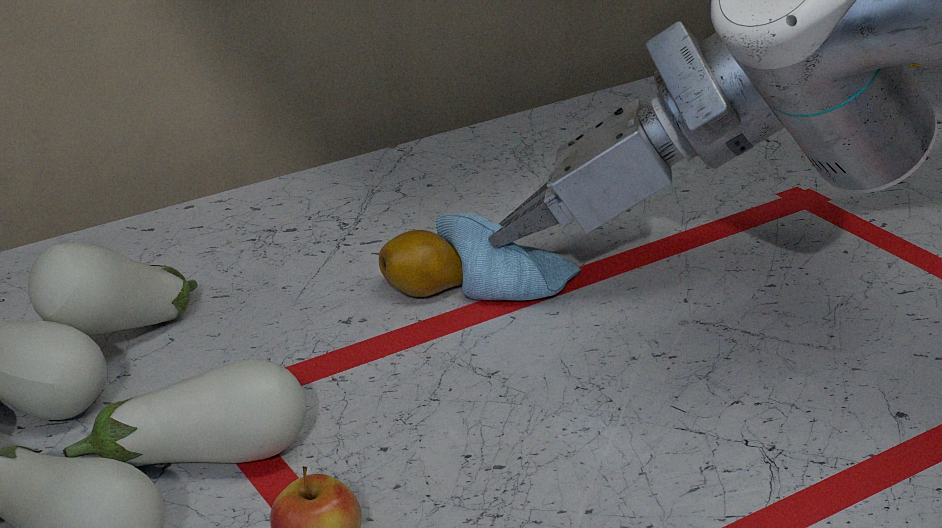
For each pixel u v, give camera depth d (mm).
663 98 1115
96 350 1060
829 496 984
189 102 1437
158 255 1309
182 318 1208
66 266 1074
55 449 1041
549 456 1029
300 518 893
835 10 911
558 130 1562
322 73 1510
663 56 1106
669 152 1141
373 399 1096
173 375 1129
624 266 1283
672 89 1094
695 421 1066
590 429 1058
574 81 1713
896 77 988
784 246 1315
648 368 1132
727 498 984
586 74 1719
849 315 1203
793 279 1259
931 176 1448
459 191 1426
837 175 1050
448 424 1065
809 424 1062
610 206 1143
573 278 1264
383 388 1110
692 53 1094
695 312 1209
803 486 995
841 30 917
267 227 1358
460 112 1636
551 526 958
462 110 1637
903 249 1307
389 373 1129
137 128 1417
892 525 956
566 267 1245
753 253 1303
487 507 977
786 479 1002
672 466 1017
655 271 1274
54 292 1070
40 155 1372
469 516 969
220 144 1478
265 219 1374
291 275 1273
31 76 1333
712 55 1104
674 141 1131
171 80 1415
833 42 922
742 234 1337
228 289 1252
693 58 1092
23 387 1032
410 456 1030
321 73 1509
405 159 1496
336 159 1568
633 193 1136
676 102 1089
